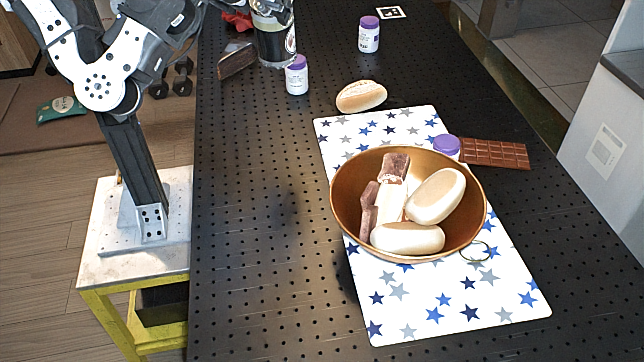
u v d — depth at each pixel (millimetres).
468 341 690
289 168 963
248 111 1105
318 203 892
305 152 997
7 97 2408
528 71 2521
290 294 752
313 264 792
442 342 689
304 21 1426
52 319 1531
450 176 776
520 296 736
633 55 1206
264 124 1069
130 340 1279
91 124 2232
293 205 889
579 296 738
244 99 1141
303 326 712
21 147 2120
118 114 641
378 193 814
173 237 1146
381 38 1341
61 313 1546
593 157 1325
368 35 1244
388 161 823
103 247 1130
